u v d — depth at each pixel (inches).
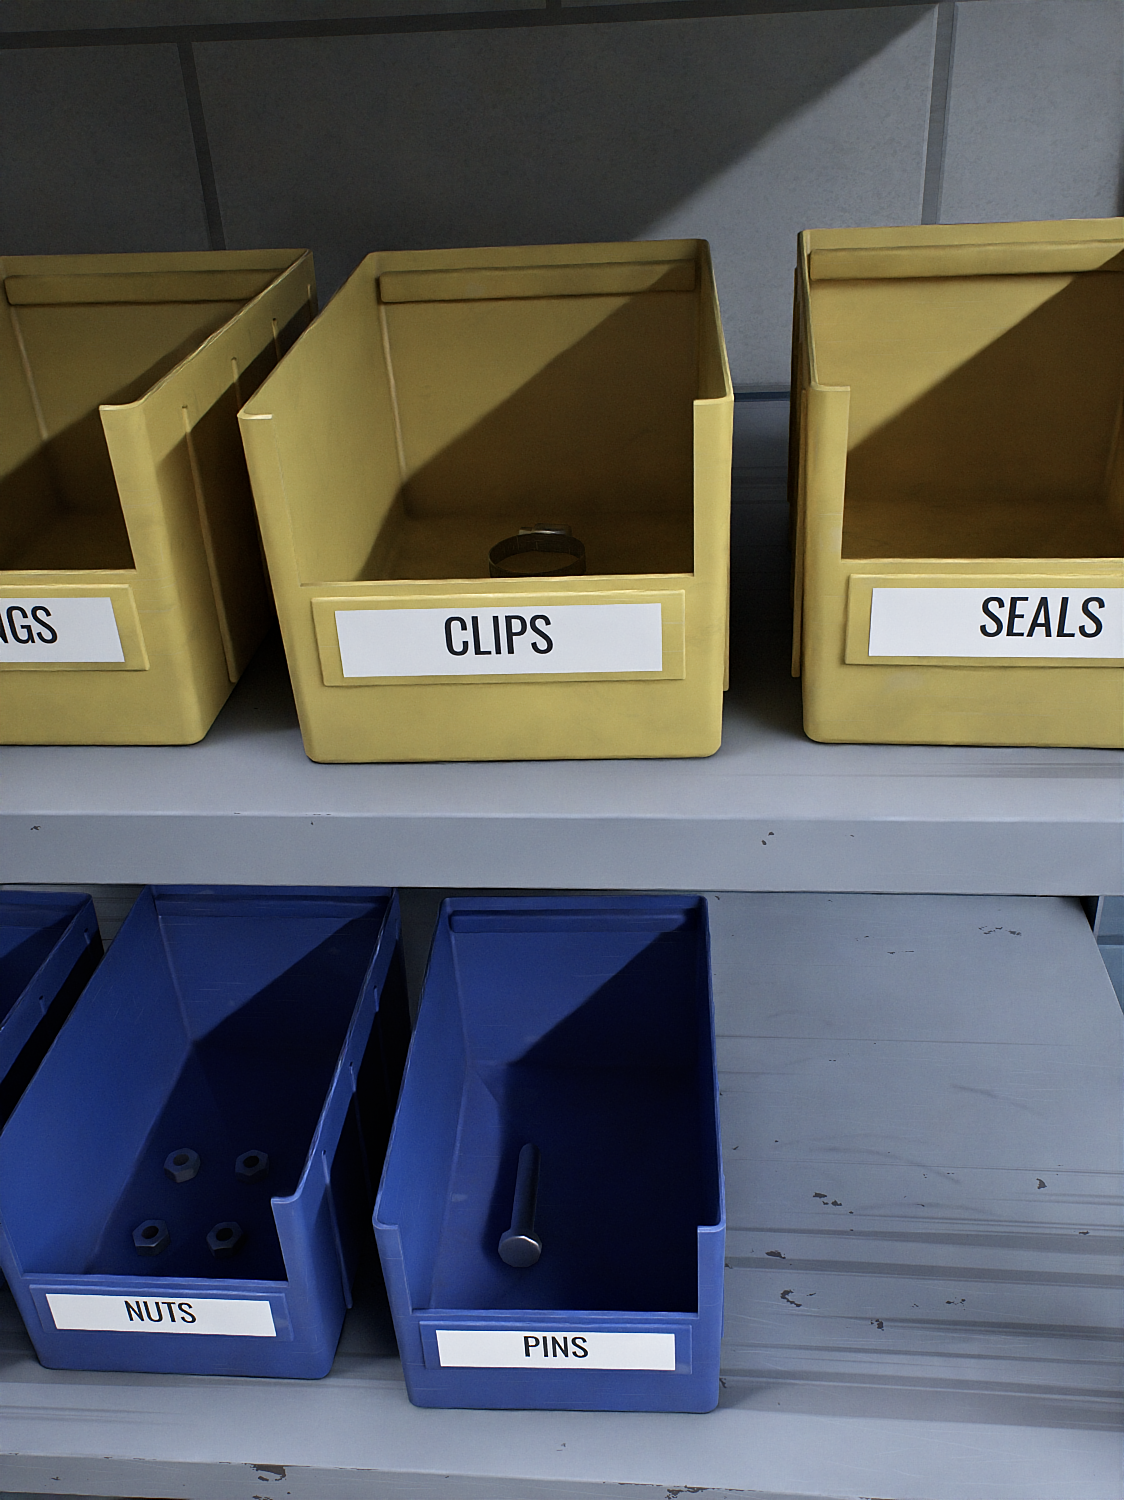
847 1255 29.00
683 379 25.62
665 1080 33.29
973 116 30.01
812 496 17.59
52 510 27.87
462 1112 32.70
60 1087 28.48
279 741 20.25
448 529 26.48
